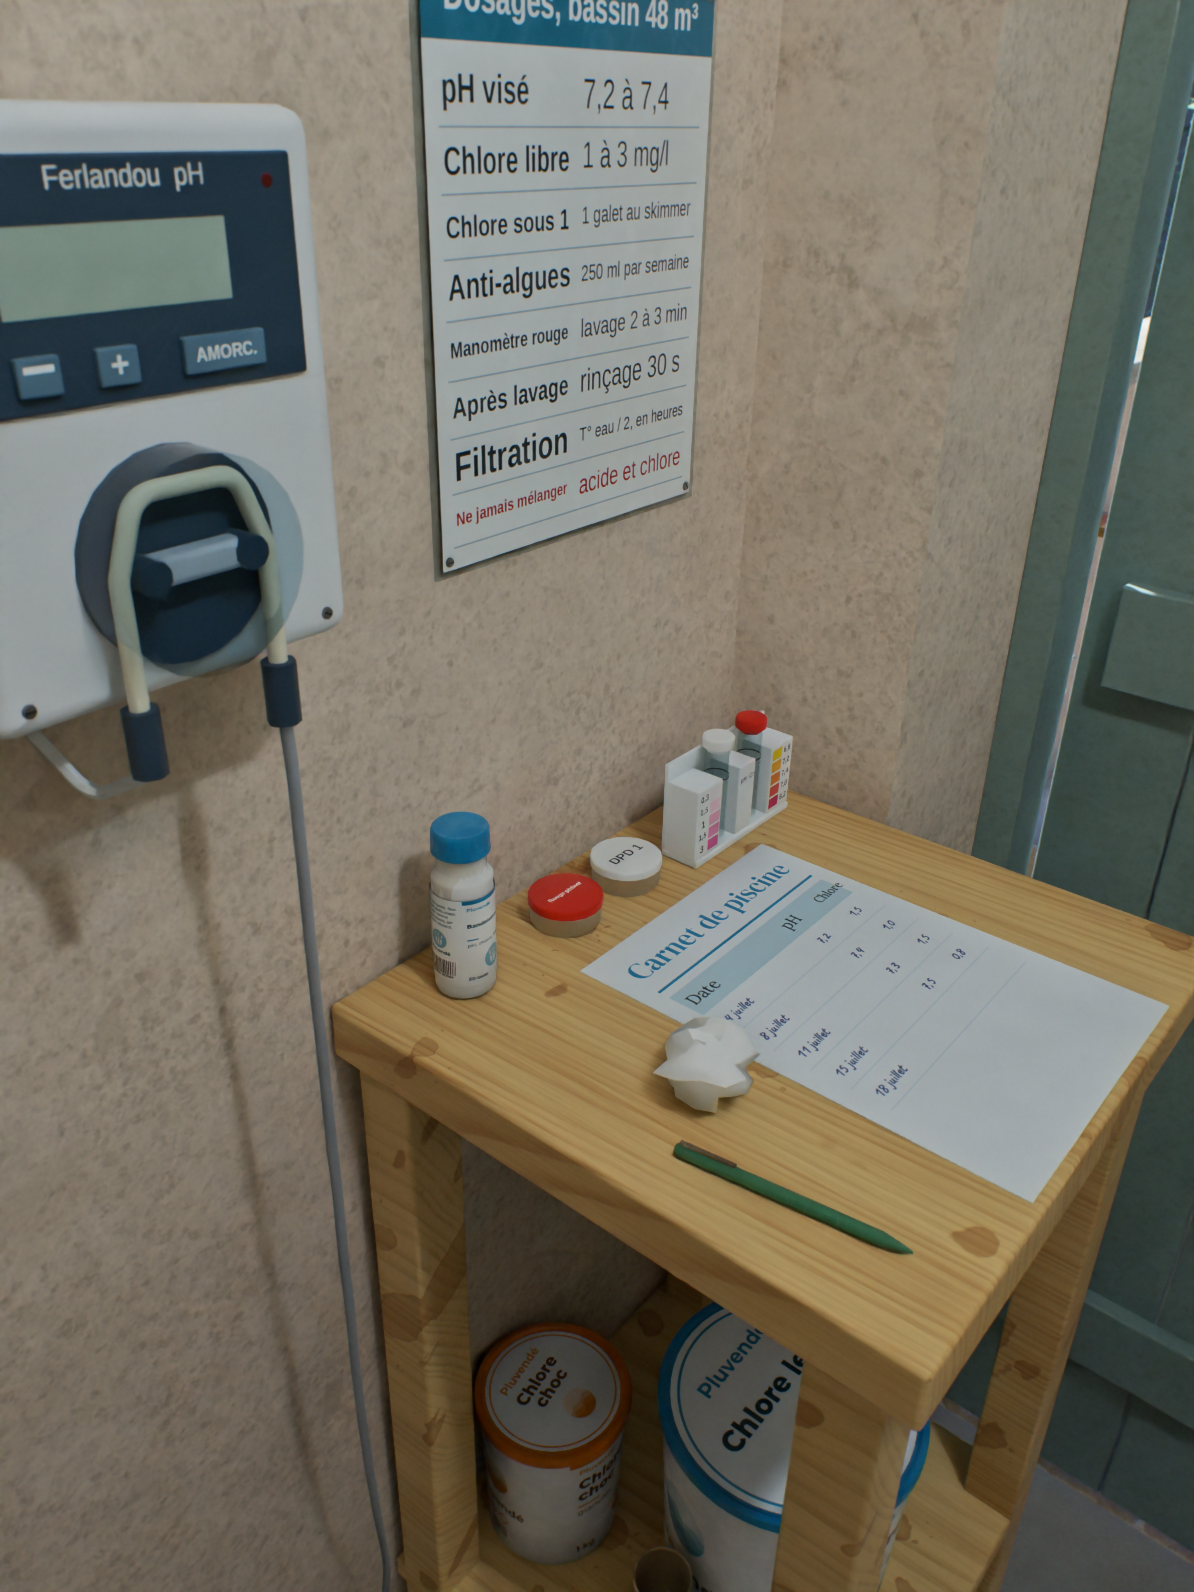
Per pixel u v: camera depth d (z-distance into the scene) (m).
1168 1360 1.278
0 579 0.441
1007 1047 0.740
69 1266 0.677
